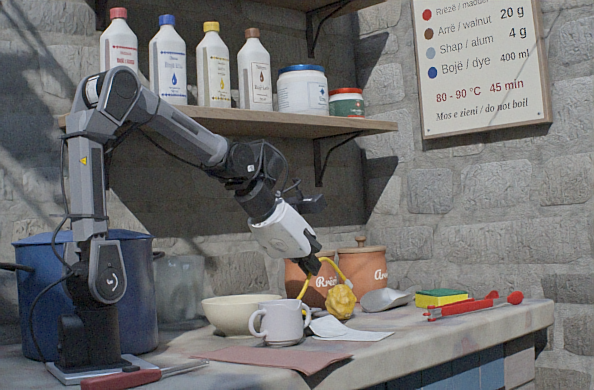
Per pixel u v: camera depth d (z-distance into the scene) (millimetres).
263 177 1305
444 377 1295
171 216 1579
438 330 1244
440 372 1288
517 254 1657
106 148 1479
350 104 1791
